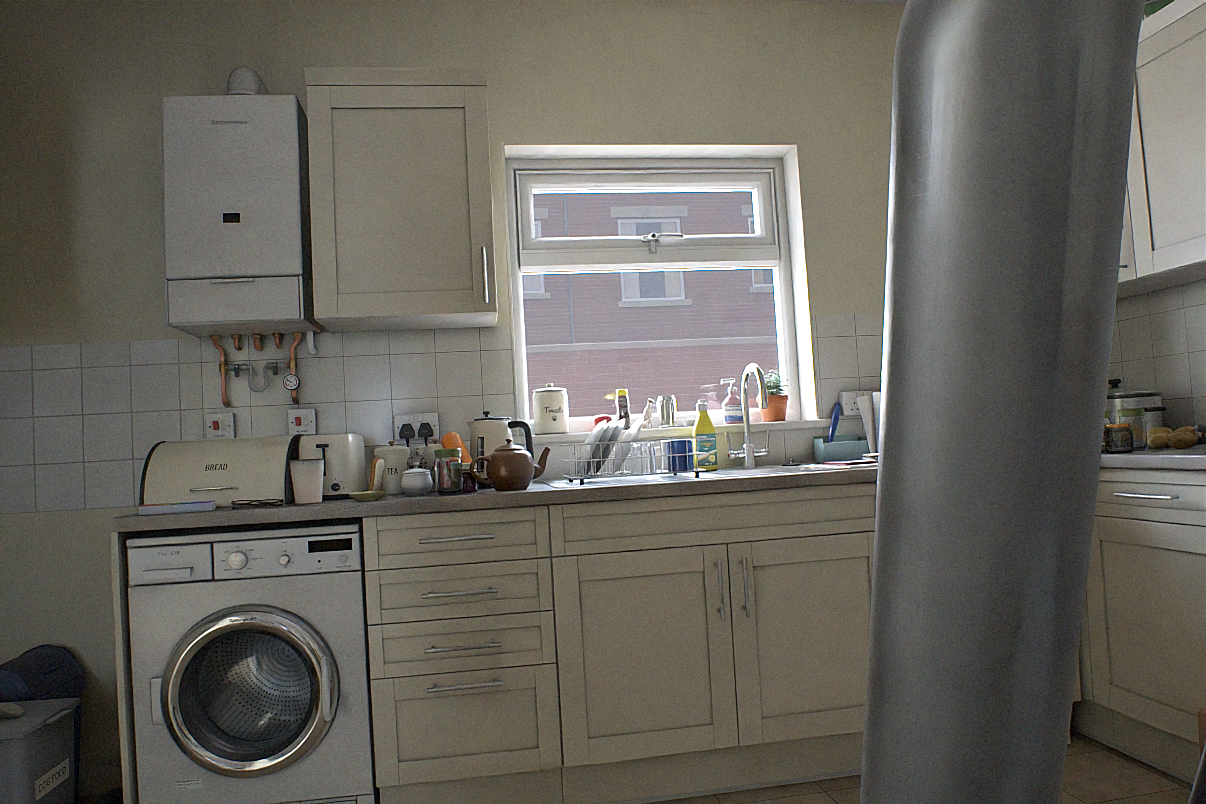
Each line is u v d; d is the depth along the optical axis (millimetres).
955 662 173
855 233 3125
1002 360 158
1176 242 2467
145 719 2149
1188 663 2165
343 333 2815
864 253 3126
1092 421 163
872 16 3187
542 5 2991
